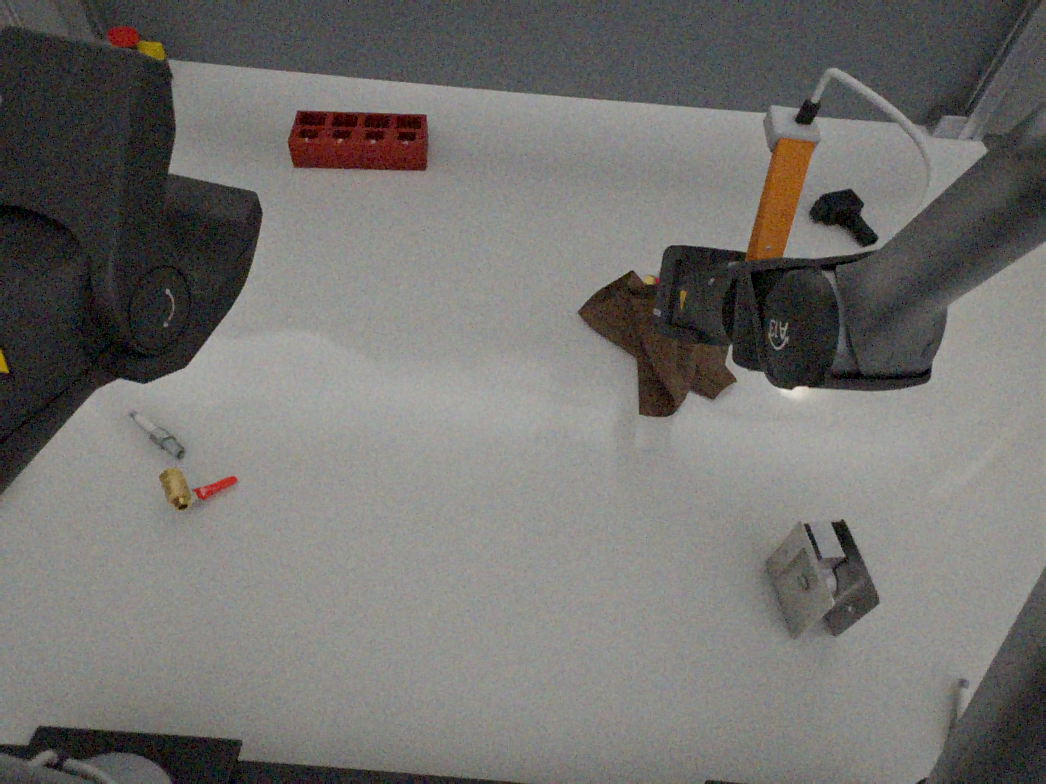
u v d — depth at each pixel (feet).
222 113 3.318
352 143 2.982
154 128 0.872
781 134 1.655
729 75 3.480
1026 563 1.987
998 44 3.292
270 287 2.554
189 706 1.619
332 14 3.380
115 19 3.482
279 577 1.831
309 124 3.170
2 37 0.864
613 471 2.109
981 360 2.513
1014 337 2.602
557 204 2.998
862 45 3.329
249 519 1.936
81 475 1.999
